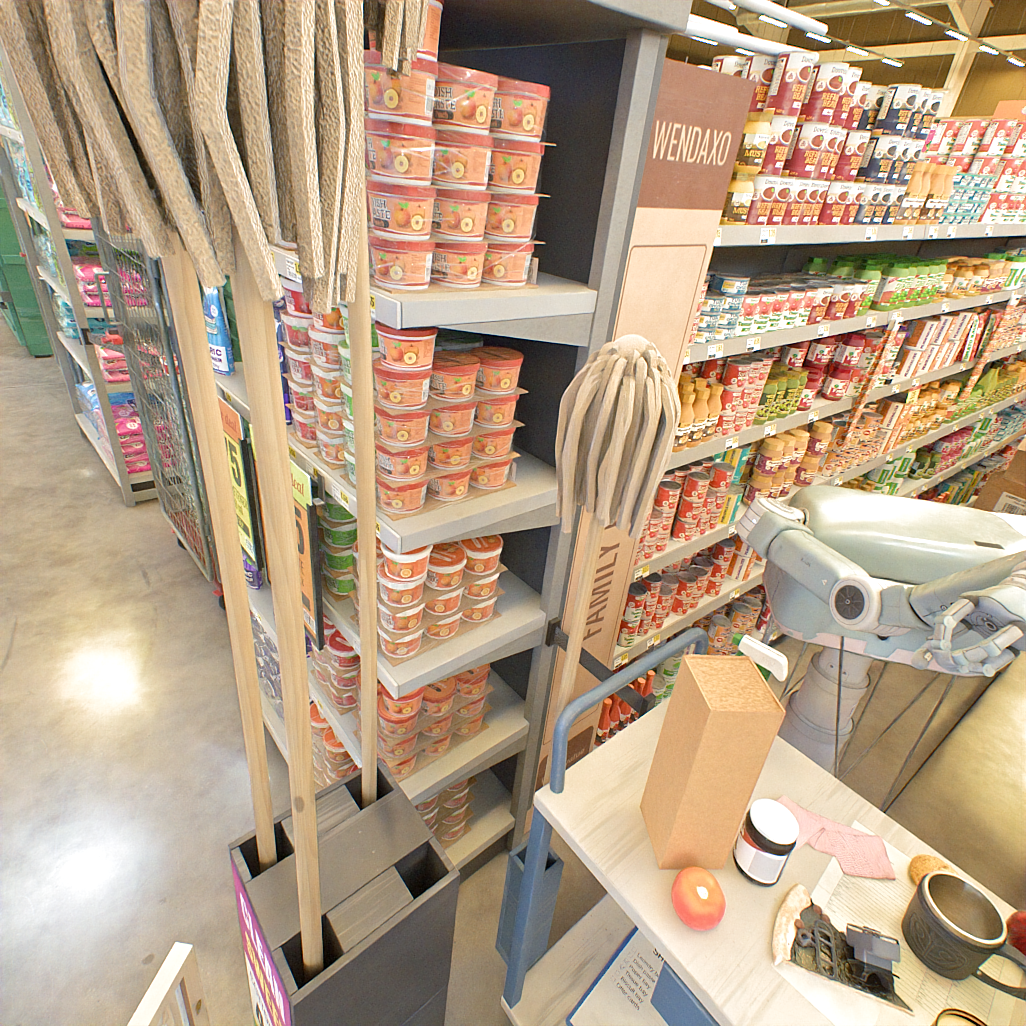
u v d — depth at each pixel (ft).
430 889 3.096
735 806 3.077
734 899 3.207
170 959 3.727
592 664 4.582
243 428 6.519
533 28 3.297
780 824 3.142
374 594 2.854
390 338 3.125
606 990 4.725
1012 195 7.995
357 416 2.405
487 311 3.137
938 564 3.978
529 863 3.852
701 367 6.083
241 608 2.433
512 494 4.010
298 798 2.306
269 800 3.024
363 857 3.201
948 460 11.396
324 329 3.713
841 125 5.007
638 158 3.346
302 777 2.256
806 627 4.408
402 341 3.119
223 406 4.816
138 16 1.027
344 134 1.295
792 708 5.204
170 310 6.653
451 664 4.254
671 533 6.330
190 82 1.095
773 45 4.452
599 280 3.554
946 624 2.514
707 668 2.979
